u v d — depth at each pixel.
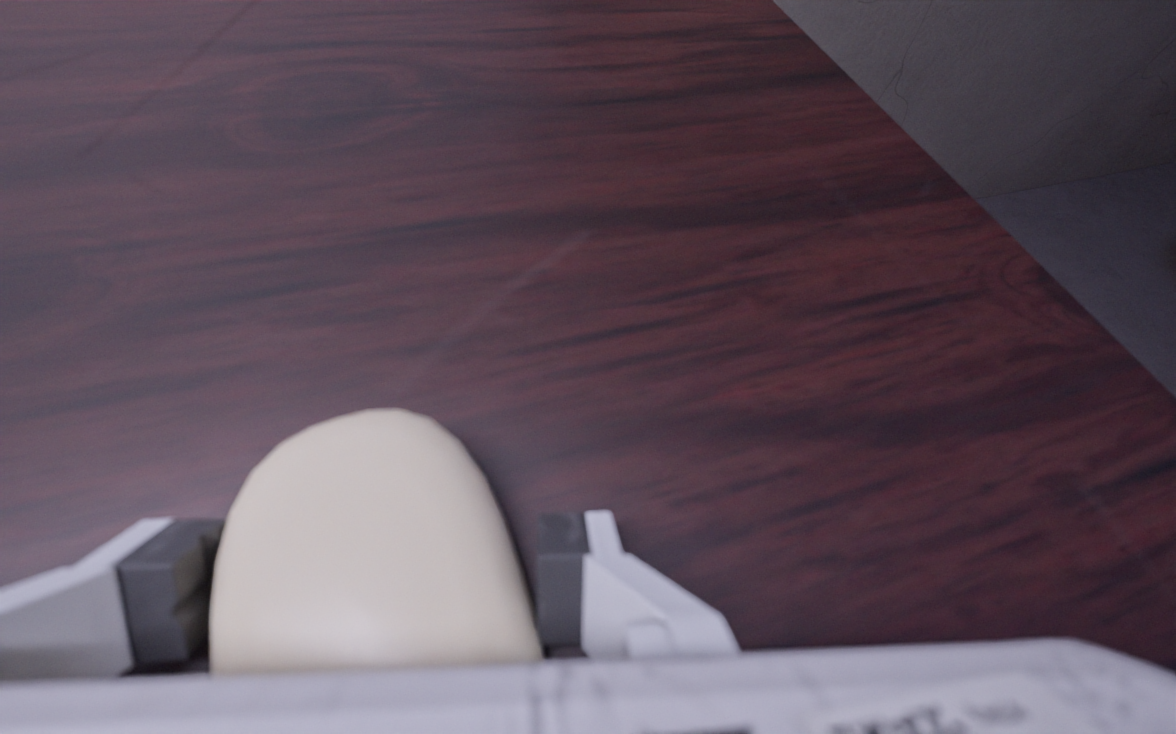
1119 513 0.130
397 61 0.206
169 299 0.135
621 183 0.180
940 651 0.055
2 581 0.097
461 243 0.157
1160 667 0.111
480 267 0.152
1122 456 0.140
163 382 0.122
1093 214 1.681
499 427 0.125
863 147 0.208
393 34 0.217
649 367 0.139
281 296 0.139
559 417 0.128
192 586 0.084
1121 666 0.052
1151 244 1.626
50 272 0.135
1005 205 1.656
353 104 0.188
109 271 0.138
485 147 0.183
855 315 0.158
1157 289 1.510
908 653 0.054
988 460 0.135
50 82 0.177
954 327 0.159
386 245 0.153
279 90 0.188
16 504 0.105
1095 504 0.131
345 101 0.188
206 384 0.123
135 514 0.106
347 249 0.150
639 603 0.073
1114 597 0.119
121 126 0.169
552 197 0.172
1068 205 1.693
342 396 0.125
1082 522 0.128
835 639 0.107
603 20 0.243
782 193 0.186
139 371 0.123
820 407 0.138
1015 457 0.136
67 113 0.169
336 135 0.178
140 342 0.127
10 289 0.131
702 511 0.119
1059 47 1.182
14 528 0.102
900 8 0.951
